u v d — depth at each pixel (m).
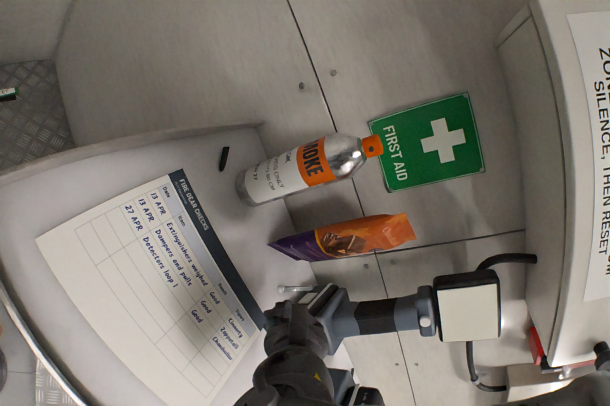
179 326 0.200
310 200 0.385
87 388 0.120
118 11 0.365
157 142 0.215
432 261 0.347
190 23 0.325
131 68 0.418
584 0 0.078
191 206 0.236
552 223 0.186
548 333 0.210
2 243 0.088
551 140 0.155
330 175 0.252
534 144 0.192
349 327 0.324
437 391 0.461
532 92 0.162
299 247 0.323
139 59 0.399
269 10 0.278
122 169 0.181
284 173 0.268
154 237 0.196
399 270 0.375
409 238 0.310
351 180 0.346
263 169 0.283
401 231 0.290
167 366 0.179
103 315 0.143
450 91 0.249
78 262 0.134
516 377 0.334
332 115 0.316
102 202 0.162
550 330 0.204
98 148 0.148
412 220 0.335
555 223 0.179
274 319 0.227
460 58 0.228
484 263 0.283
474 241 0.310
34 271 0.108
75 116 0.612
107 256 0.155
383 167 0.317
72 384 0.111
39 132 0.556
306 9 0.263
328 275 0.435
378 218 0.271
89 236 0.145
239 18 0.297
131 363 0.152
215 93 0.368
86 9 0.398
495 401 0.413
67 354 0.115
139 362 0.159
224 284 0.257
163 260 0.200
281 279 0.358
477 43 0.213
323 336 0.200
